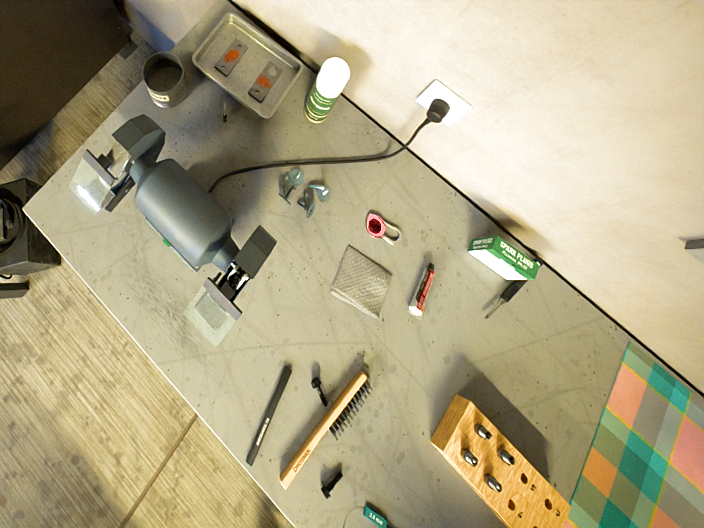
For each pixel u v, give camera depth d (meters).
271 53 1.060
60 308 1.664
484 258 0.881
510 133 0.722
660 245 0.657
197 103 1.011
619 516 0.758
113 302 0.855
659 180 0.579
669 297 0.721
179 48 1.062
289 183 0.951
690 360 0.796
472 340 0.851
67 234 0.898
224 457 1.512
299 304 0.864
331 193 0.946
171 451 1.519
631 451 0.793
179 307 0.855
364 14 0.779
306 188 0.948
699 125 0.492
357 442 0.785
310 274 0.885
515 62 0.614
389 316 0.861
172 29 1.660
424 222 0.930
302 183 0.951
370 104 0.984
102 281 0.868
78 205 0.920
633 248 0.702
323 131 0.996
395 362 0.833
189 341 0.835
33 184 1.598
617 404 0.819
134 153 0.766
